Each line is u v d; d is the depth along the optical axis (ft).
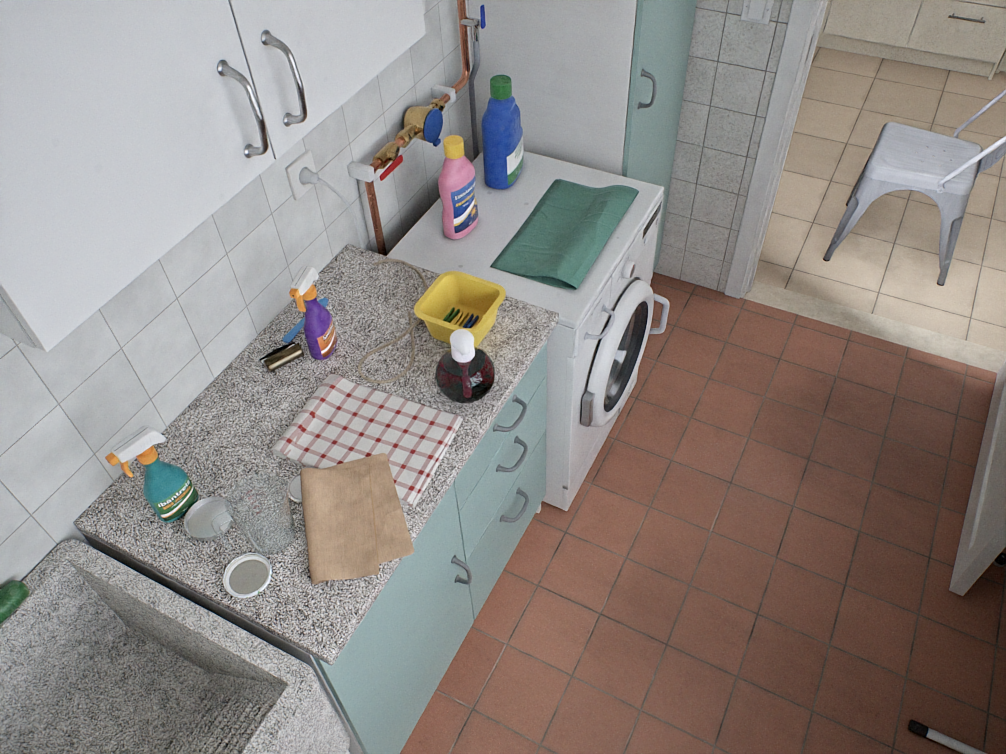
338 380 5.697
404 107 6.895
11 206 2.898
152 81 3.259
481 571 6.922
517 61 7.456
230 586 4.728
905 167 9.696
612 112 7.356
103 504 5.145
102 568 4.880
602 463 8.744
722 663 7.260
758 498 8.381
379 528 4.946
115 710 5.247
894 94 13.417
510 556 7.648
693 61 8.490
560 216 7.108
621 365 8.437
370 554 4.824
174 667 5.420
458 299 6.189
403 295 6.334
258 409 5.618
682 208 9.831
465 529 6.143
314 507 4.981
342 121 6.186
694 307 10.282
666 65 7.737
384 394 5.645
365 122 6.458
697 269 10.373
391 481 5.137
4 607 4.632
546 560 8.000
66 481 4.915
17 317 3.117
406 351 5.932
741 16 7.928
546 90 7.525
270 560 4.834
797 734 6.841
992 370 9.406
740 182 9.215
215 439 5.457
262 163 3.992
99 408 4.956
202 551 4.892
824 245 10.978
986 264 10.603
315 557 4.762
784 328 9.978
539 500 7.948
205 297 5.469
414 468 5.207
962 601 7.565
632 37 6.771
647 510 8.335
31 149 2.895
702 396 9.311
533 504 7.785
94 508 5.128
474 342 5.841
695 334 9.968
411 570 5.391
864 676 7.140
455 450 5.320
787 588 7.712
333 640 4.489
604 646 7.402
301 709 4.313
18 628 4.773
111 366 4.931
